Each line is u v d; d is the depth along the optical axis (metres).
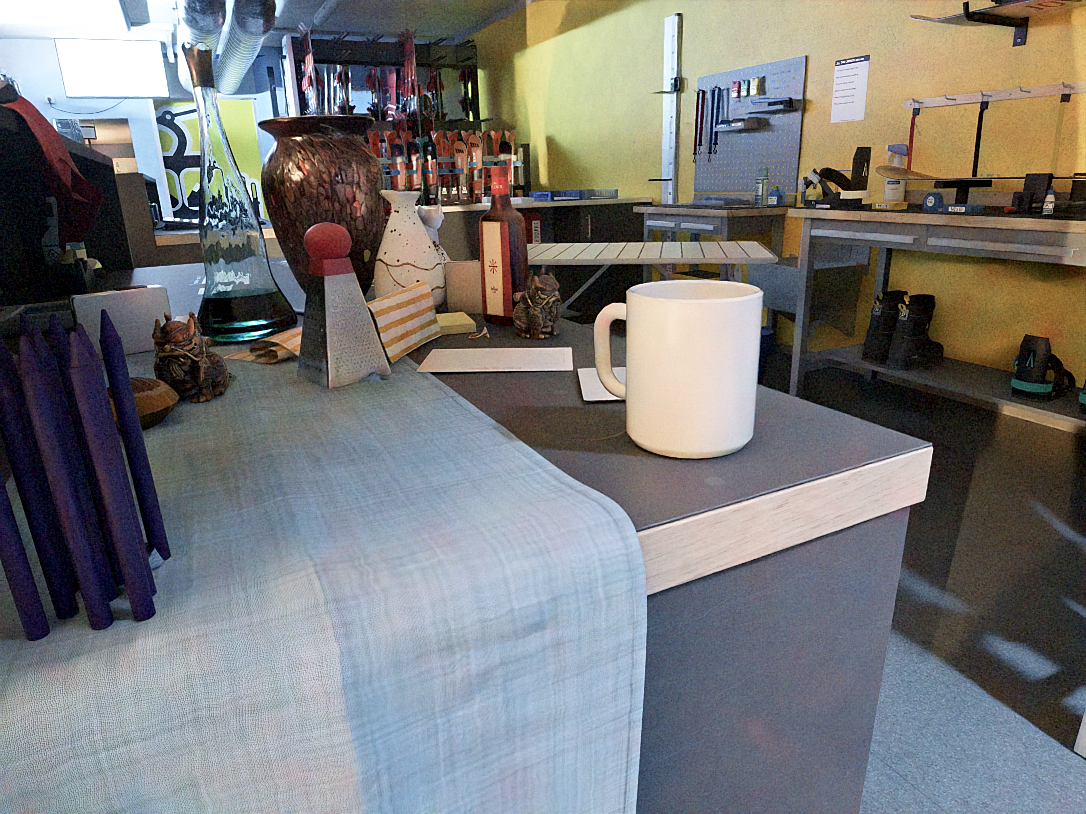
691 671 0.391
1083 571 1.833
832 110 3.556
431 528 0.338
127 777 0.243
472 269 0.868
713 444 0.412
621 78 5.142
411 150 5.669
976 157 2.886
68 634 0.264
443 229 4.400
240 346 0.738
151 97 7.478
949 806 1.168
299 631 0.268
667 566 0.353
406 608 0.286
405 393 0.562
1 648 0.256
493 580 0.303
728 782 0.438
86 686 0.238
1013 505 2.209
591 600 0.323
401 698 0.285
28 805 0.229
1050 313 2.792
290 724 0.264
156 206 3.883
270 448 0.441
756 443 0.440
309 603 0.277
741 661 0.409
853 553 0.430
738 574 0.386
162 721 0.245
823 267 3.747
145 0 5.763
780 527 0.385
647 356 0.409
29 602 0.256
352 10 6.445
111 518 0.257
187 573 0.307
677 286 0.459
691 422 0.408
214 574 0.305
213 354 0.562
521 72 6.536
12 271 1.329
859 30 3.335
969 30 2.875
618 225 4.964
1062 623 1.627
